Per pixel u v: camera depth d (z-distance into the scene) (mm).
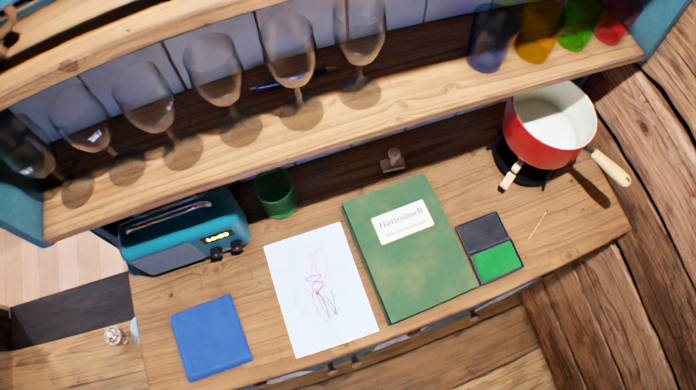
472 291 837
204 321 818
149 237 747
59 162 589
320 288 853
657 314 855
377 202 900
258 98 623
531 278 843
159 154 587
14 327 1654
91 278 1775
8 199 470
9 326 1644
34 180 550
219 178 566
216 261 883
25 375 1554
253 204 940
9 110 514
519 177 931
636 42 671
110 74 548
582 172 948
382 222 880
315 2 576
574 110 850
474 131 1006
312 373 1590
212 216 763
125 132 607
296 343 804
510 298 1689
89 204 555
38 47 318
